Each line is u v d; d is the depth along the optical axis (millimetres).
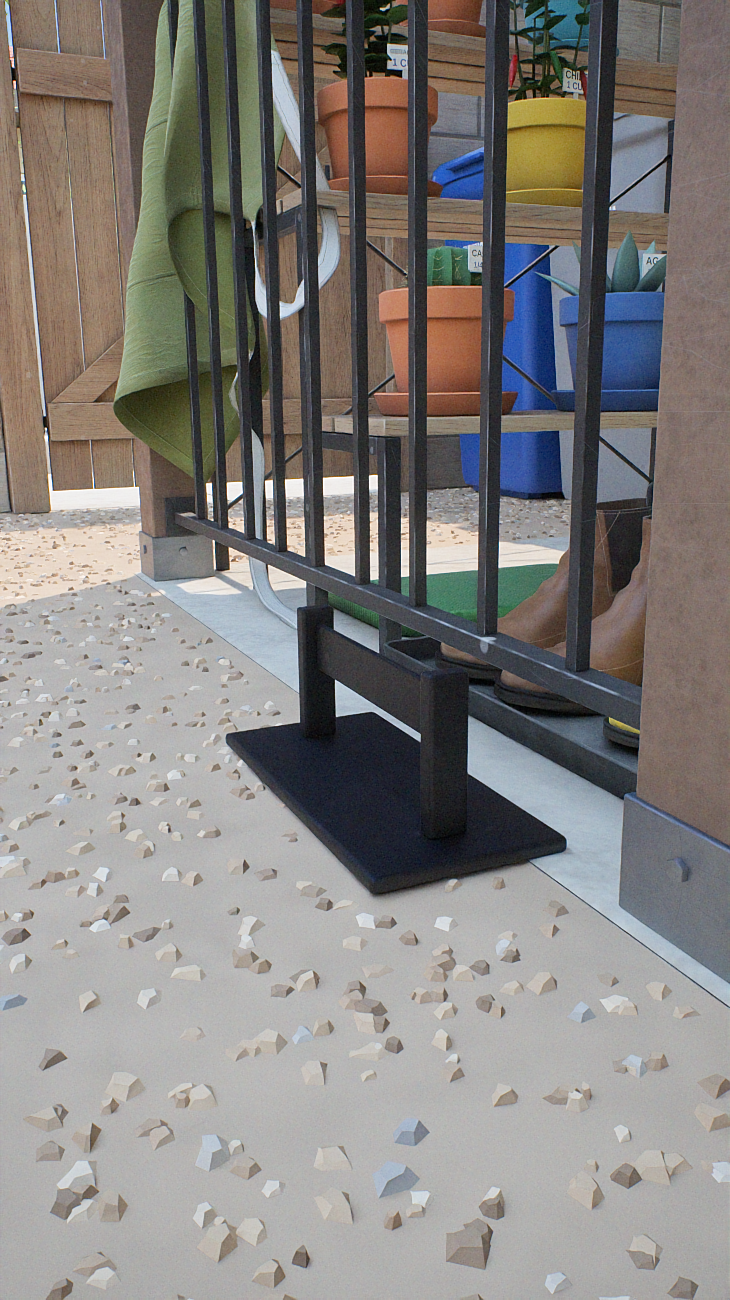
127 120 1462
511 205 1321
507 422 1132
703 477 495
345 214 1285
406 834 665
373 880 606
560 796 752
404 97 1261
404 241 2809
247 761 813
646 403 1237
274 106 1294
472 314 1117
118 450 2634
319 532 1084
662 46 3054
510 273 2573
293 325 2750
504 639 768
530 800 745
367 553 983
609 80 593
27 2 2335
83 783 794
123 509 2636
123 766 822
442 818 654
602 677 665
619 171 2144
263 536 1518
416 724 678
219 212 1406
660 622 535
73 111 2421
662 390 514
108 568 1741
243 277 1223
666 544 524
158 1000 511
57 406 2531
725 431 478
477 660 1011
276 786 753
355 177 899
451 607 1268
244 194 1351
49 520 2419
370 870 616
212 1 1297
